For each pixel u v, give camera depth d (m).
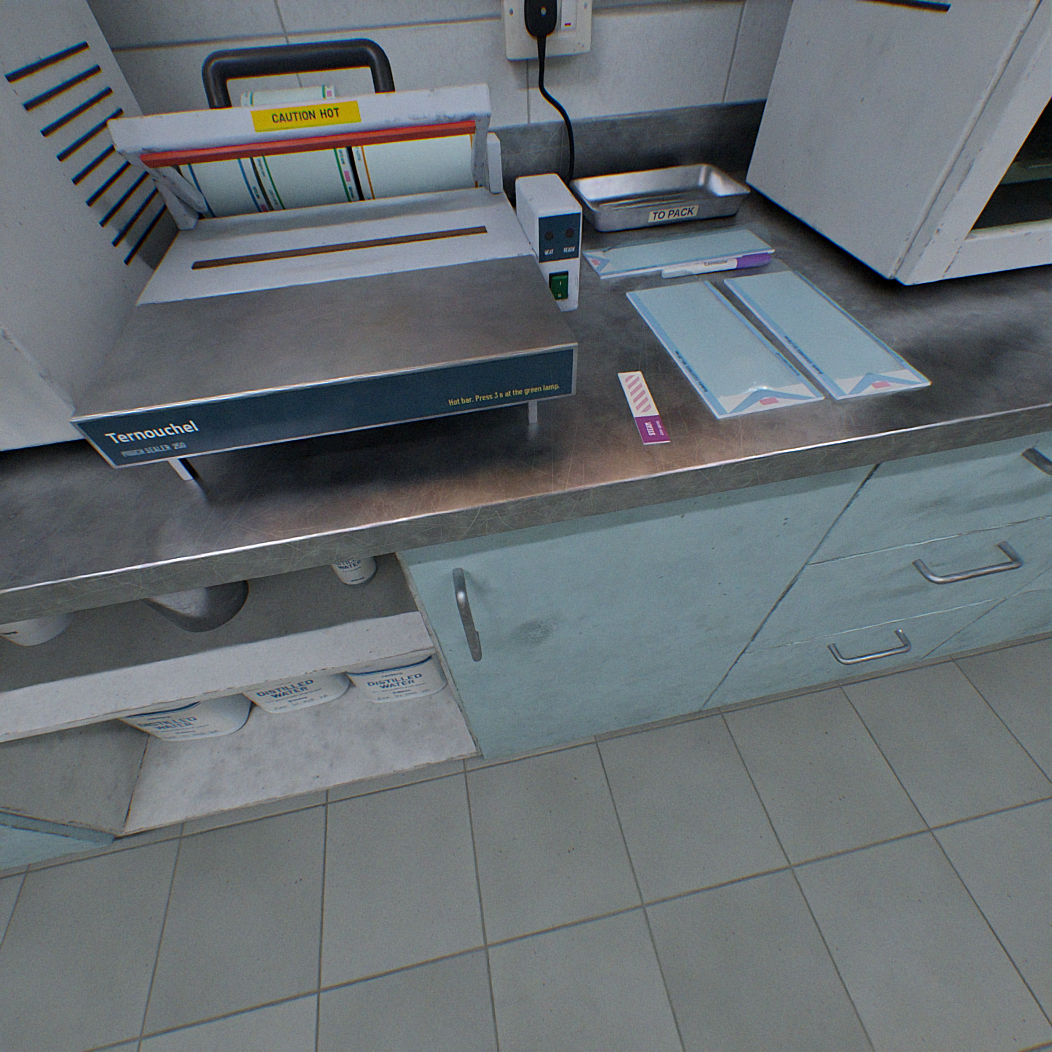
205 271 0.474
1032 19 0.382
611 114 0.727
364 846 1.007
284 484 0.399
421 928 0.922
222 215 0.586
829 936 0.892
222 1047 0.834
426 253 0.480
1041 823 0.985
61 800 0.825
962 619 0.909
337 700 1.079
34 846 0.838
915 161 0.488
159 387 0.355
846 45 0.538
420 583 0.475
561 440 0.418
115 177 0.507
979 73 0.421
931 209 0.483
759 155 0.702
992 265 0.526
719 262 0.589
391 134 0.442
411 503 0.380
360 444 0.426
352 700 1.078
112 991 0.884
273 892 0.965
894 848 0.969
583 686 0.779
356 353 0.373
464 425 0.436
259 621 0.719
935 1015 0.824
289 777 0.985
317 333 0.394
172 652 0.693
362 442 0.427
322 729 1.042
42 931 0.942
